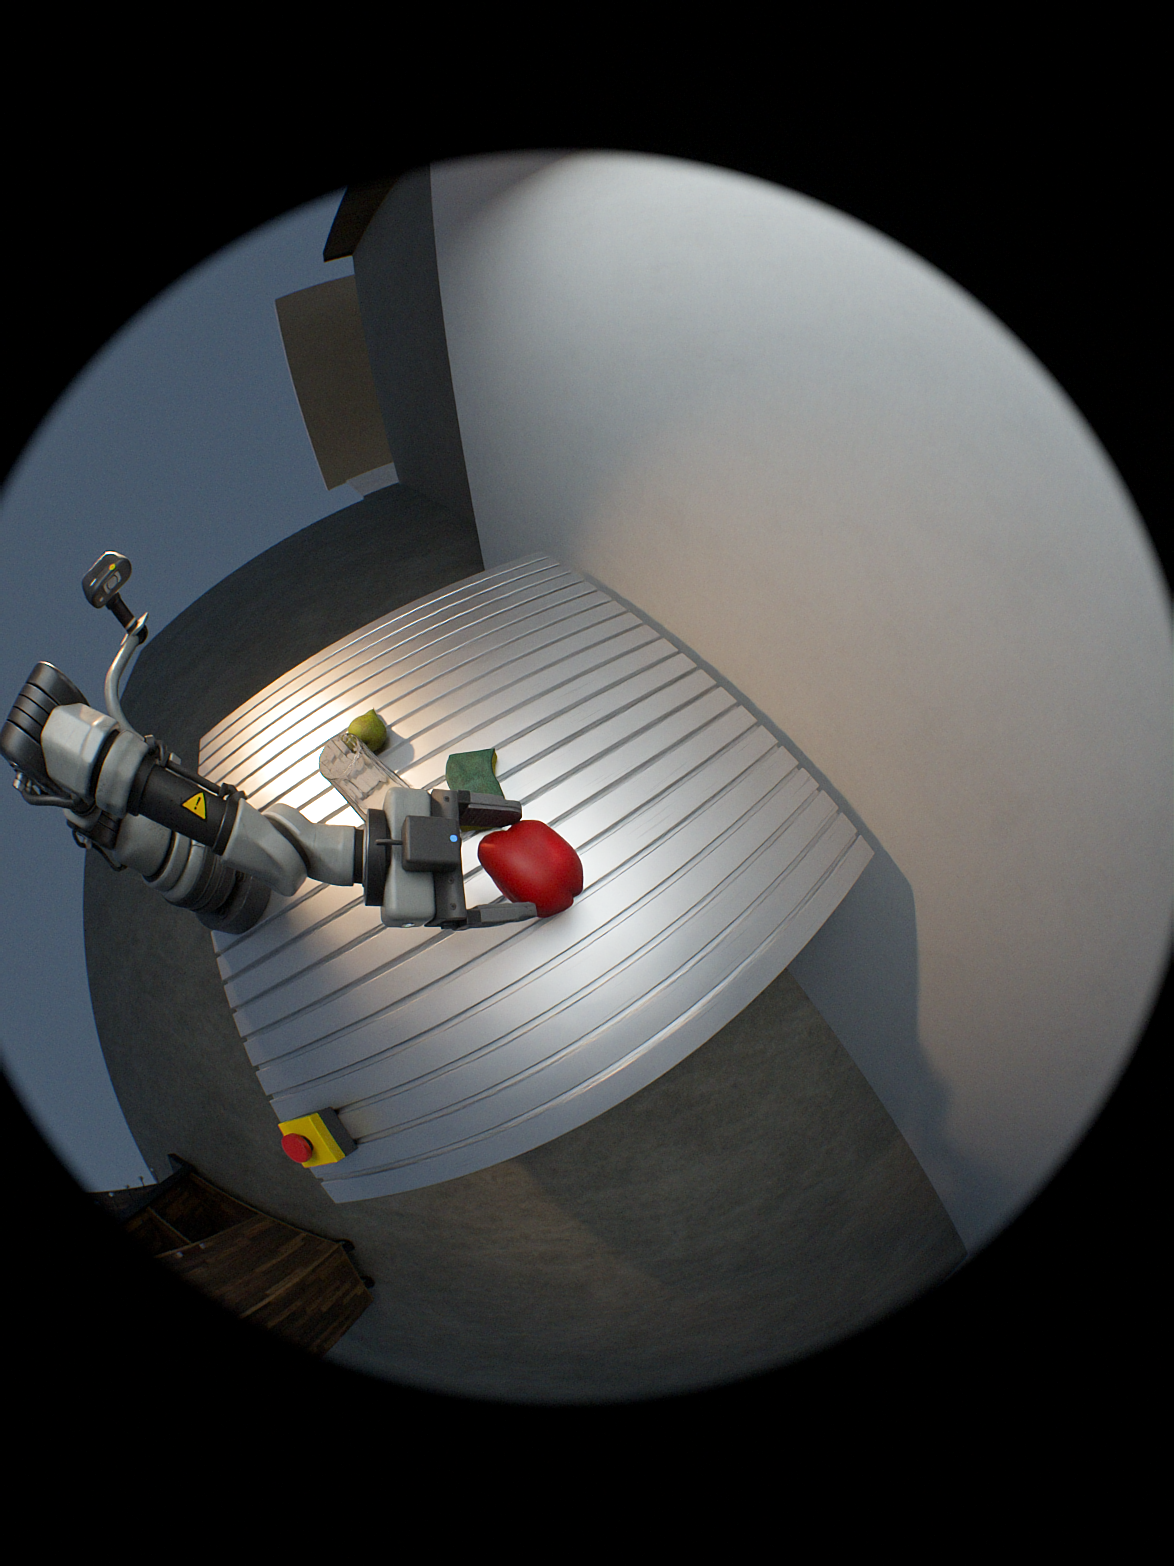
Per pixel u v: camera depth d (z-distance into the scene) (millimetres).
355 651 647
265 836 172
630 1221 558
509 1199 623
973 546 164
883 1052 613
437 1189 625
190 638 2260
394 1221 510
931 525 199
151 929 980
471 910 233
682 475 463
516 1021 348
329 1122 246
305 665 642
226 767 524
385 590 2083
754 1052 858
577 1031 341
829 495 293
